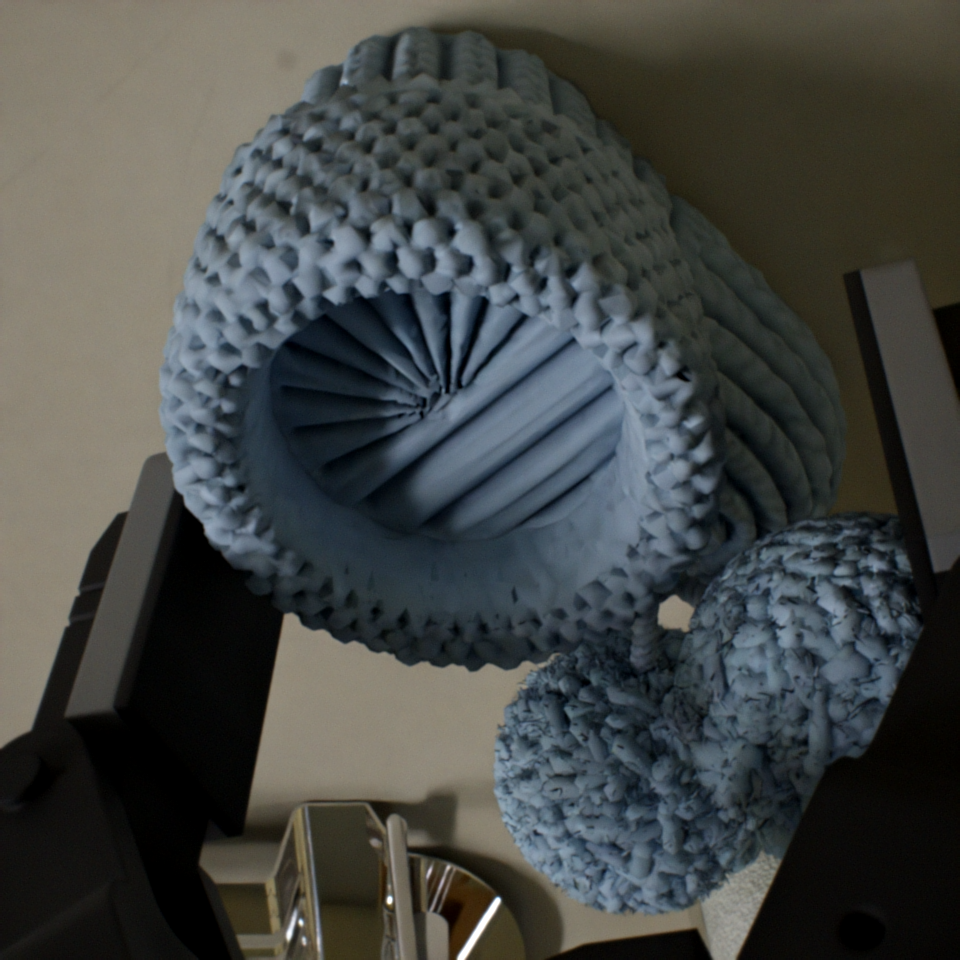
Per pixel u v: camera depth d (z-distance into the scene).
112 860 0.111
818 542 0.134
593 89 0.174
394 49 0.164
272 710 0.240
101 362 0.197
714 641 0.135
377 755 0.247
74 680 0.136
